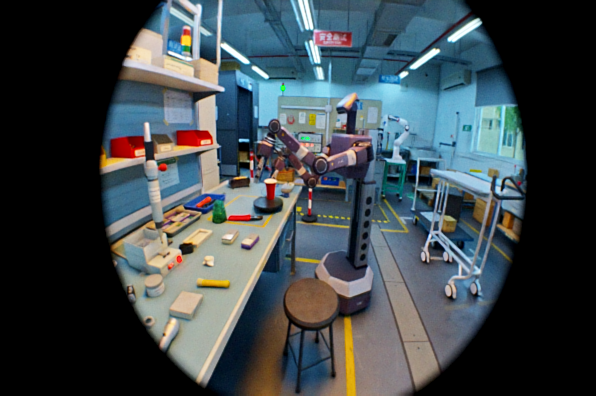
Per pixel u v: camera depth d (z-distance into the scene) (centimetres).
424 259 204.5
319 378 99.4
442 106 536.7
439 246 236.5
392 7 192.3
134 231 84.4
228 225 100.3
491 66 320.6
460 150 448.0
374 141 138.2
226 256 76.1
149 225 87.5
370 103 408.4
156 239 64.1
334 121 423.4
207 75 106.3
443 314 139.3
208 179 163.3
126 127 76.1
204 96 121.6
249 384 92.4
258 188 162.6
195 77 100.6
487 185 155.0
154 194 58.7
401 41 435.1
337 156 107.6
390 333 127.5
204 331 45.1
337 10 273.1
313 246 230.8
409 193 451.4
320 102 418.9
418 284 174.0
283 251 139.1
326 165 104.7
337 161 107.5
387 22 225.0
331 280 143.8
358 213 149.3
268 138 96.0
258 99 613.5
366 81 529.2
